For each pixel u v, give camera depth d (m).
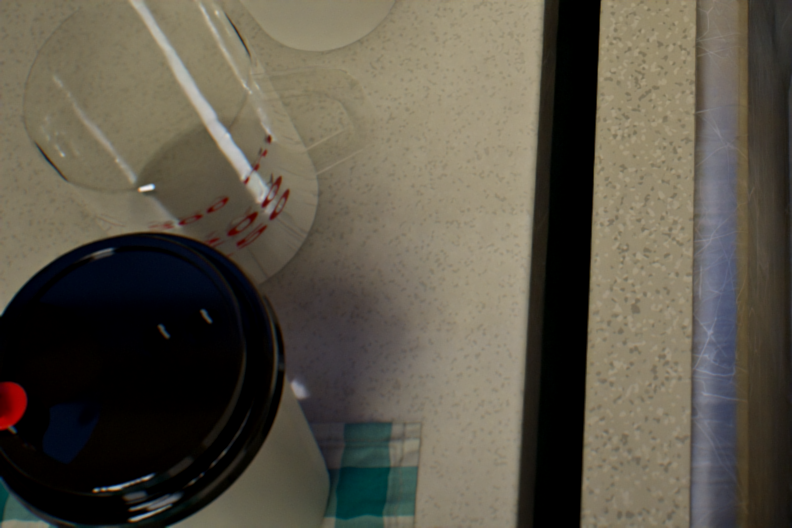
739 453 0.733
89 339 0.633
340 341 0.773
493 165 0.801
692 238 0.776
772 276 0.853
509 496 0.737
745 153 0.792
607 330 0.763
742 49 0.812
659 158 0.794
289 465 0.680
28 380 0.631
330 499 0.742
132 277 0.642
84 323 0.636
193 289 0.637
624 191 0.789
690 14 0.823
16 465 0.615
